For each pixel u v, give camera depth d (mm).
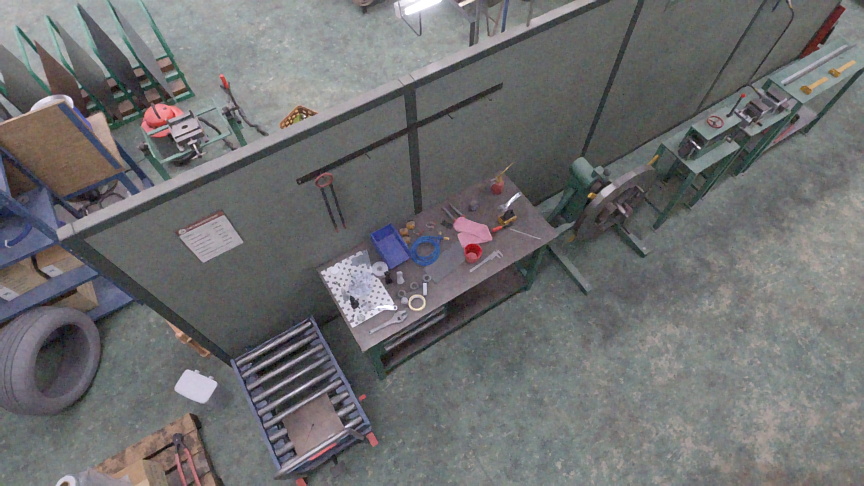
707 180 3982
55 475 3263
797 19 4353
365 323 2883
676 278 3956
